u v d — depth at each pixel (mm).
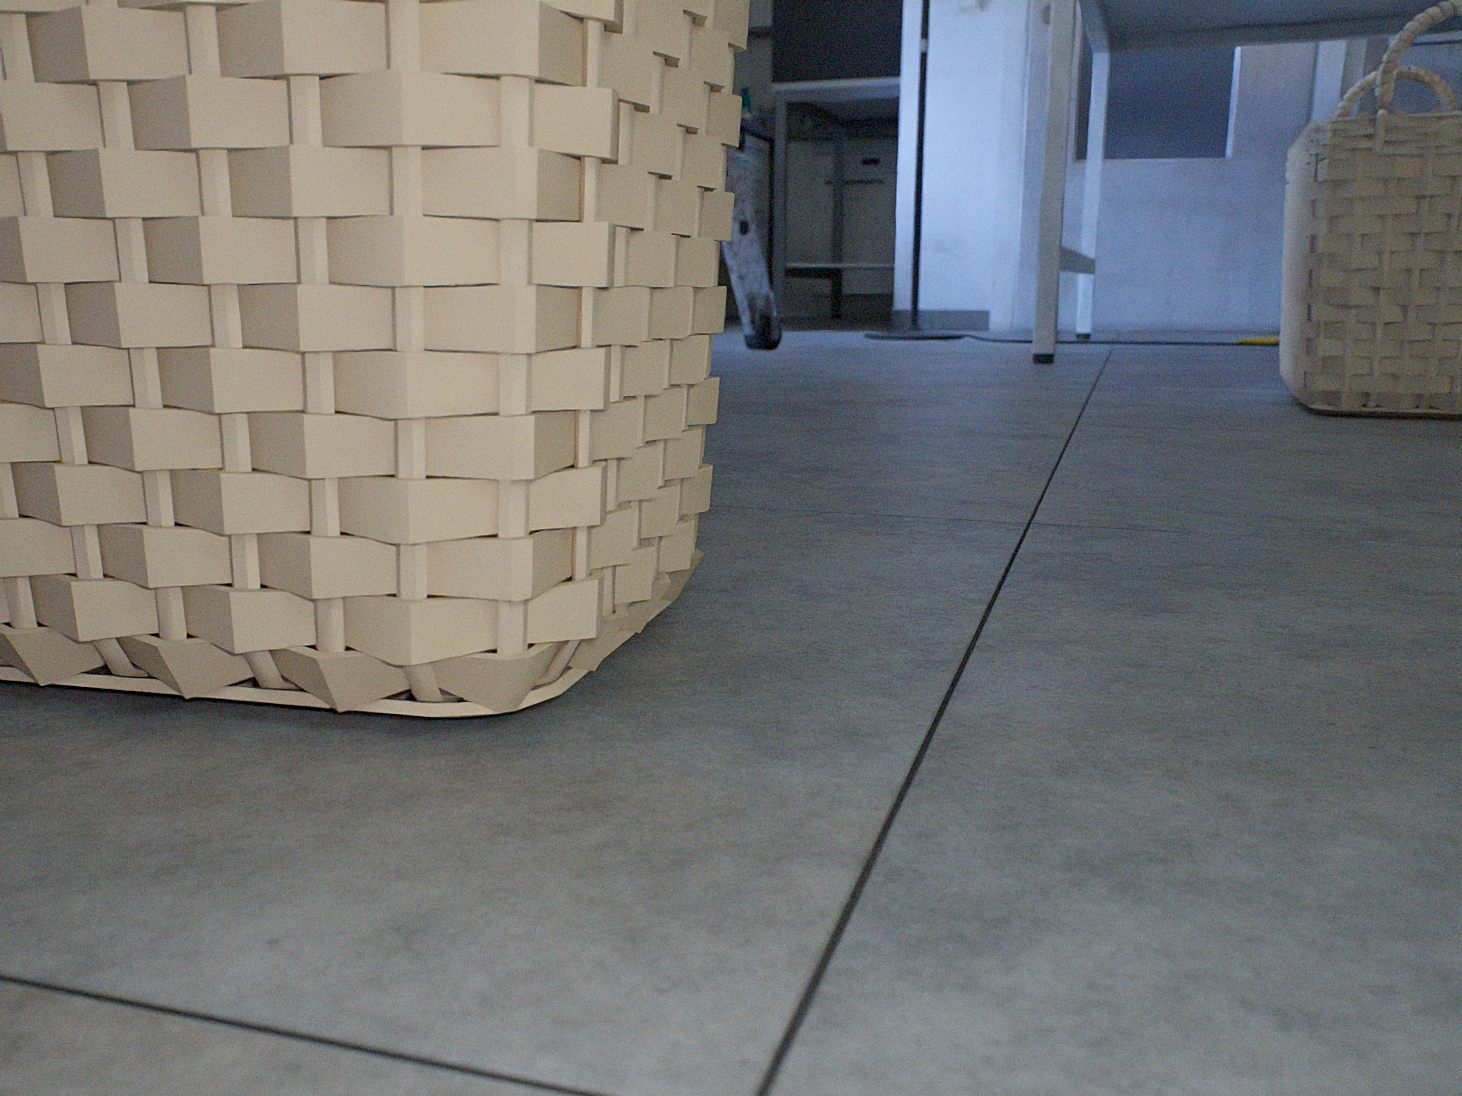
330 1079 235
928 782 374
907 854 327
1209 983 267
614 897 303
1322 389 1424
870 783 373
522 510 384
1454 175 1325
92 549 410
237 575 398
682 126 455
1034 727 421
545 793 365
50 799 361
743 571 651
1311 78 3799
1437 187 1331
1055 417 1429
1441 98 1662
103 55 359
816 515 812
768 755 395
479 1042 245
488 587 385
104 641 420
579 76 371
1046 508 840
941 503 859
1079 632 538
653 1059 240
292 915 295
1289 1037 249
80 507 401
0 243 387
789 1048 245
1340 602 591
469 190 354
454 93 347
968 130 4120
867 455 1103
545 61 350
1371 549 711
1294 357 1506
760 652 507
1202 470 1017
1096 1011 257
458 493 378
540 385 382
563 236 374
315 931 287
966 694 455
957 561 677
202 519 395
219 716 430
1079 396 1705
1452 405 1382
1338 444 1187
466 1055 241
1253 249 3912
